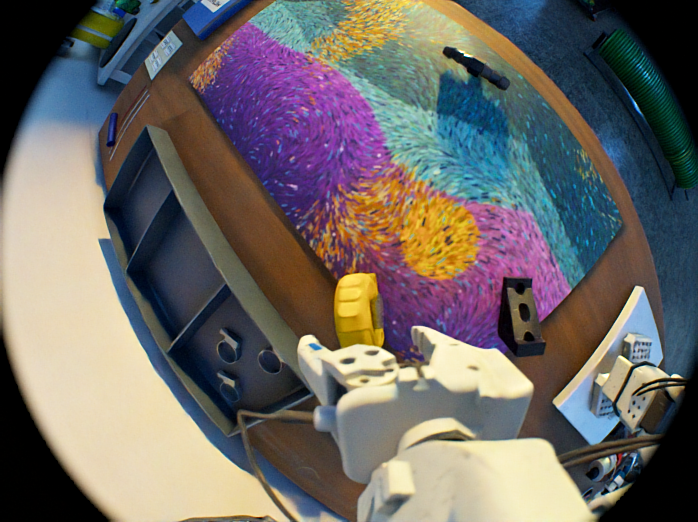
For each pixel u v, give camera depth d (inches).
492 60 7.32
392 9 7.85
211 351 10.42
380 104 8.37
